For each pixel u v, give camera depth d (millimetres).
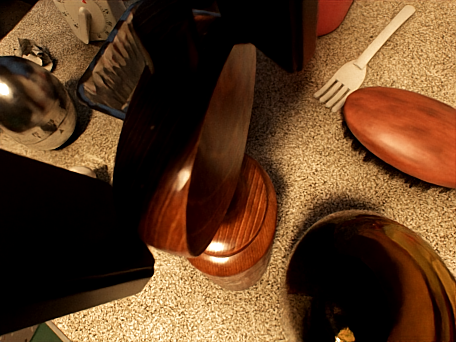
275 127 232
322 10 236
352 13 274
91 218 58
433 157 163
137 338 180
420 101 175
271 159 220
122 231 64
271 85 251
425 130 165
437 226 182
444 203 187
